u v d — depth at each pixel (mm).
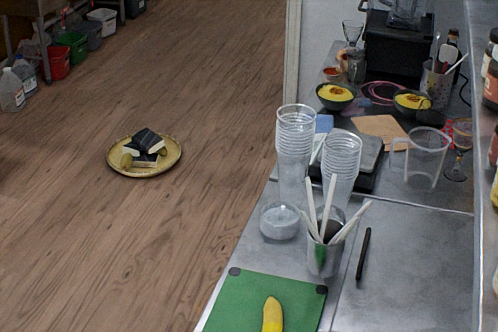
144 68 4298
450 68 1986
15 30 4295
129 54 4506
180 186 3121
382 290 1268
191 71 4257
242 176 3202
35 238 2748
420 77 2173
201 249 2722
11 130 3571
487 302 616
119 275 2567
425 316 1199
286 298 1271
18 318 2321
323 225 1336
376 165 1639
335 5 2478
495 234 712
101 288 2496
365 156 1635
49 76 4042
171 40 4731
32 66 4180
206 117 3716
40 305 2392
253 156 3362
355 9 2460
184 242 2760
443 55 1835
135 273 2581
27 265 2591
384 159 1745
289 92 2760
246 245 1431
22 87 3775
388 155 1763
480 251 689
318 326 1219
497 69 947
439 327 1172
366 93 2091
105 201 3003
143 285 2521
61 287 2489
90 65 4346
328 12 2505
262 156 3363
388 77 2203
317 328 1202
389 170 1698
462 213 1536
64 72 4144
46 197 3017
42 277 2533
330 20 2521
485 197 777
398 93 1989
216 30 4912
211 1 5523
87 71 4261
